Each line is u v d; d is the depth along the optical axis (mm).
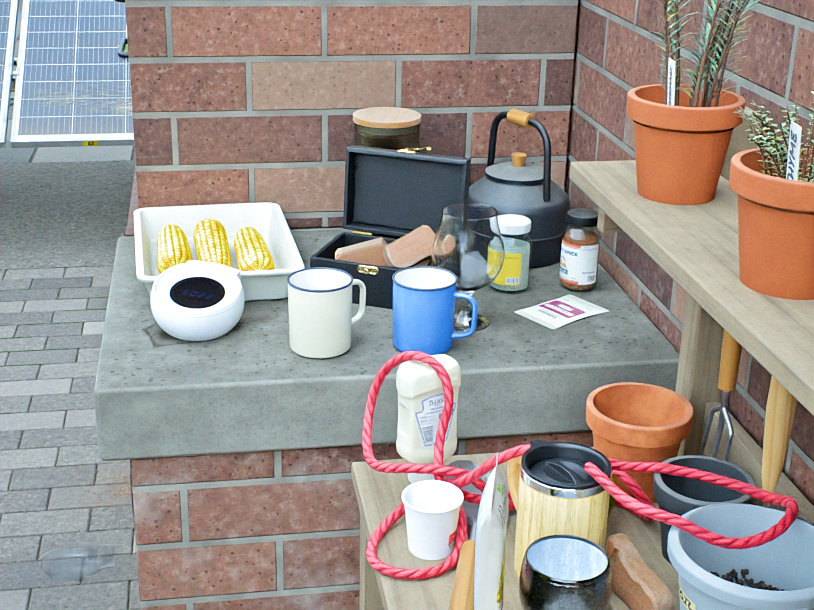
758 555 1153
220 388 1443
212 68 1849
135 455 1458
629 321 1640
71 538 2732
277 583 1571
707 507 1140
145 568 1530
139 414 1438
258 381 1450
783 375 857
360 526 1450
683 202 1190
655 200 1200
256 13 1830
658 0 1593
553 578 1092
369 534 1290
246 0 1820
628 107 1190
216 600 1566
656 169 1184
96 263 4353
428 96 1922
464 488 1361
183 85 1852
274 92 1879
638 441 1301
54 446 3123
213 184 1918
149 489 1489
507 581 1213
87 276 4249
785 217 933
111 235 4638
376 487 1375
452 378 1339
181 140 1883
